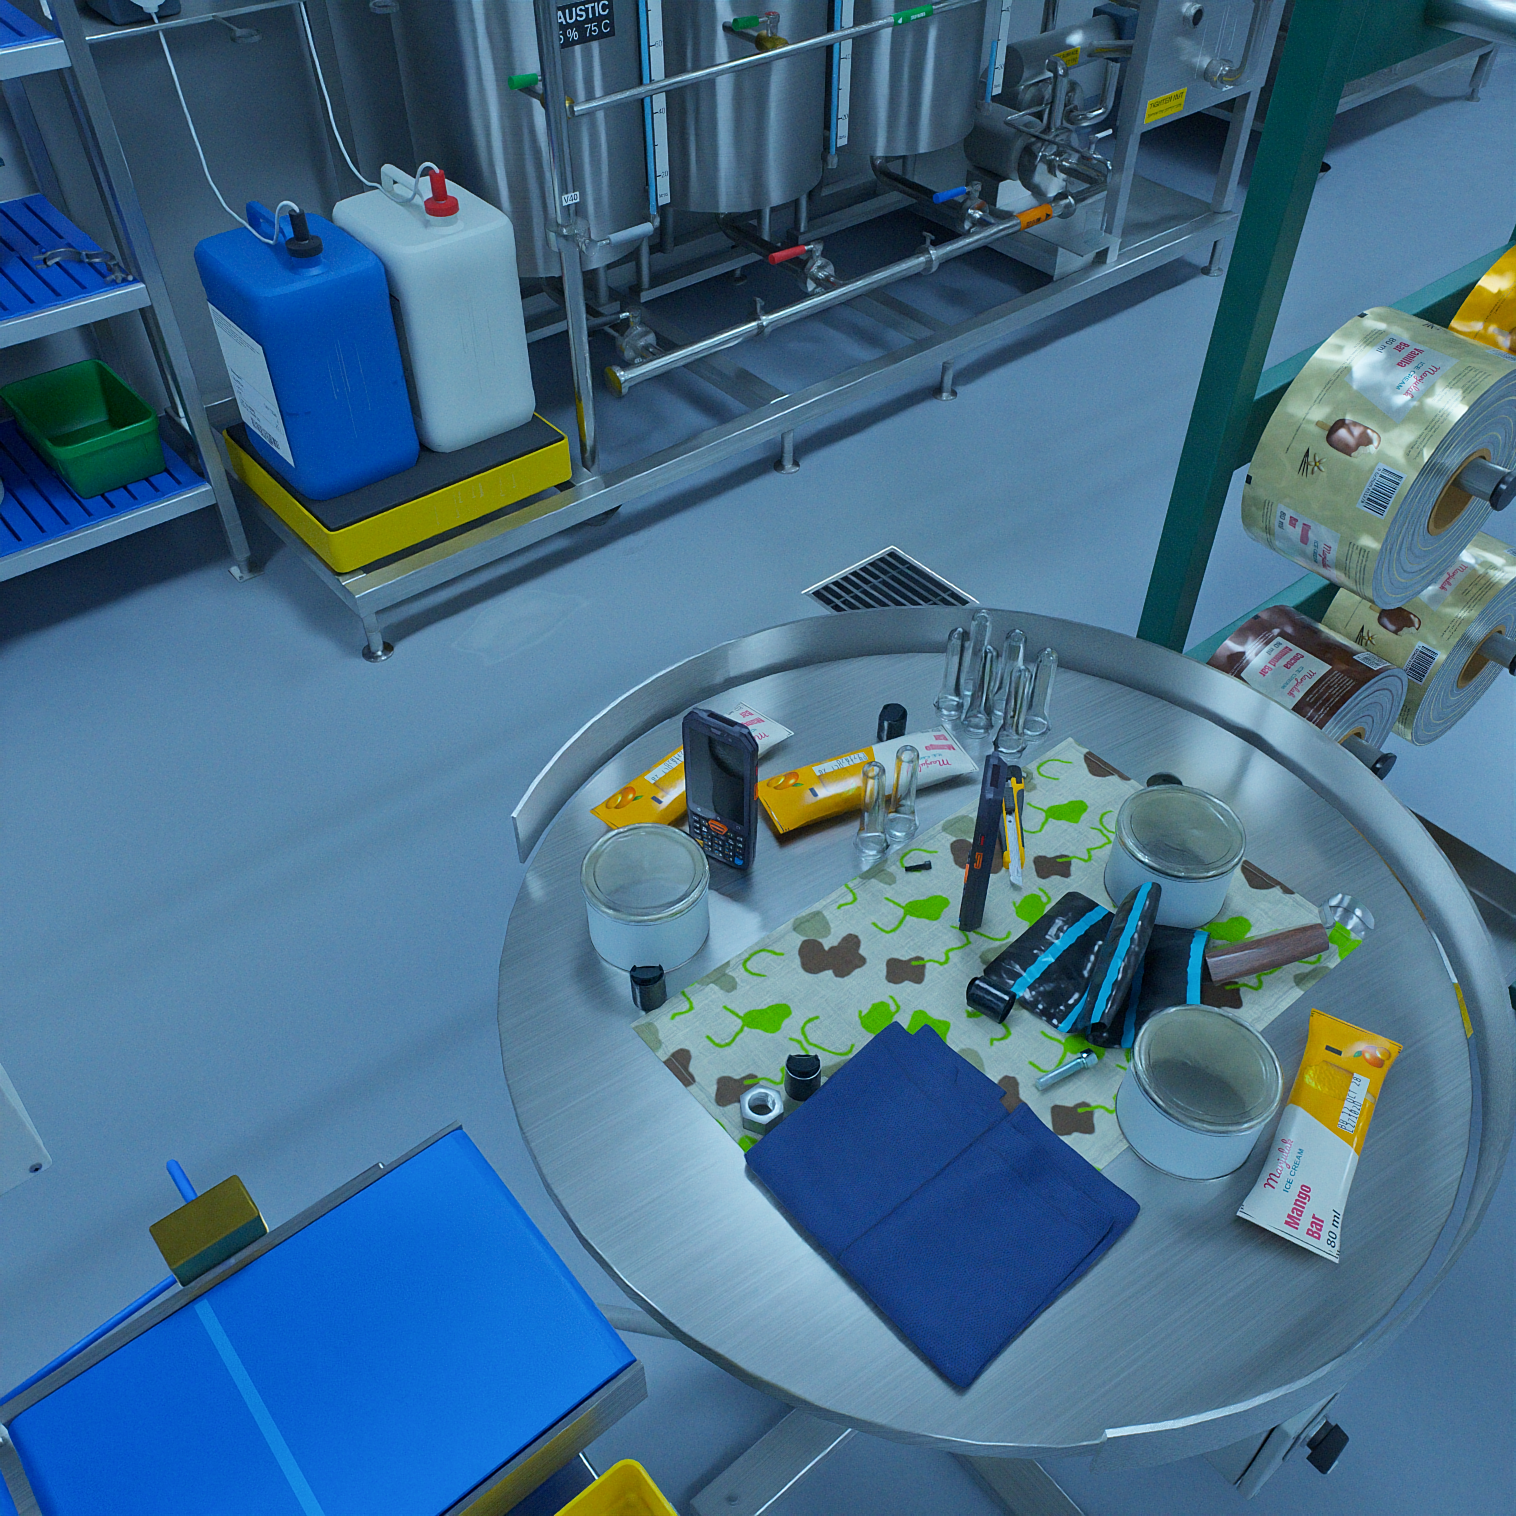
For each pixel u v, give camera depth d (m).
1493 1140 0.995
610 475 2.805
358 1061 1.998
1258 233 1.200
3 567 2.498
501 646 2.668
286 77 2.860
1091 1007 1.051
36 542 2.531
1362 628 1.685
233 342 2.455
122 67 2.663
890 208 3.712
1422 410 1.243
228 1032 2.034
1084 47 3.525
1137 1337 0.914
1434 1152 1.012
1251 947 1.096
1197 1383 0.894
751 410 3.298
